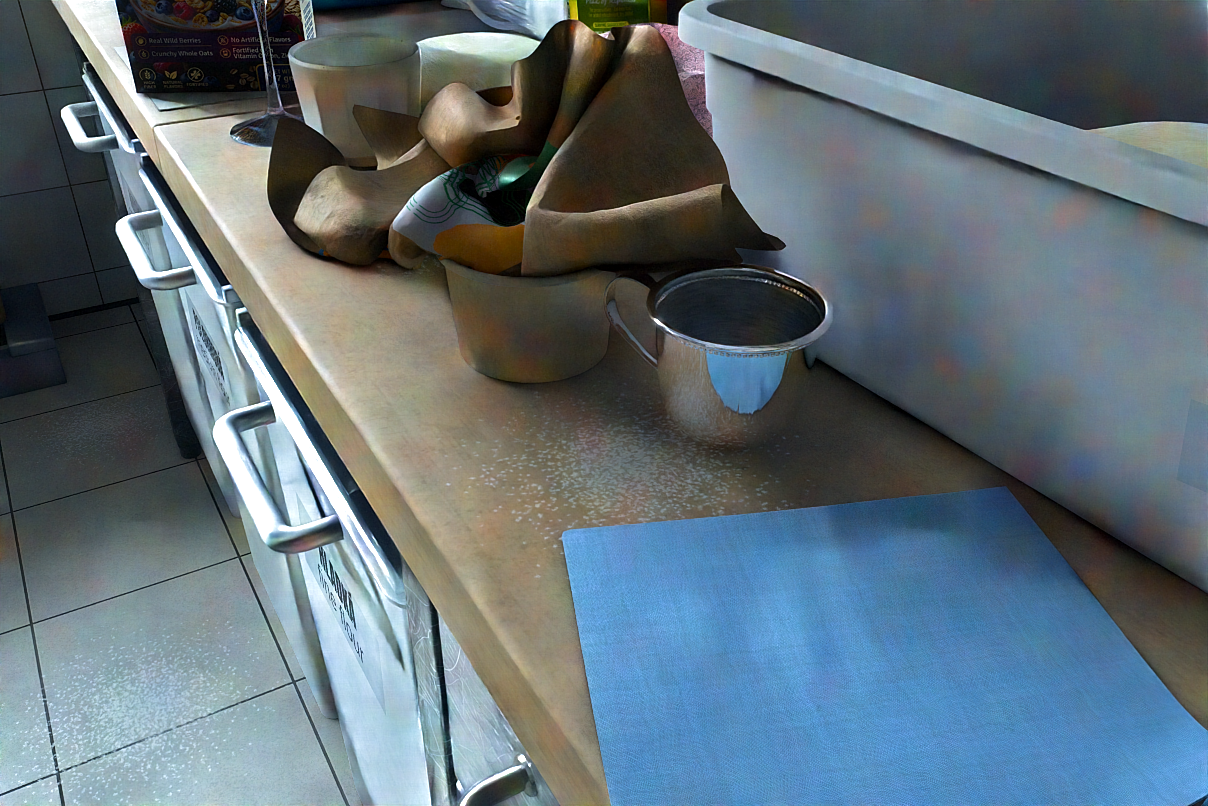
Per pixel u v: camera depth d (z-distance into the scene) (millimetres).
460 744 563
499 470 429
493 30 1048
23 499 1794
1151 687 334
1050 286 371
